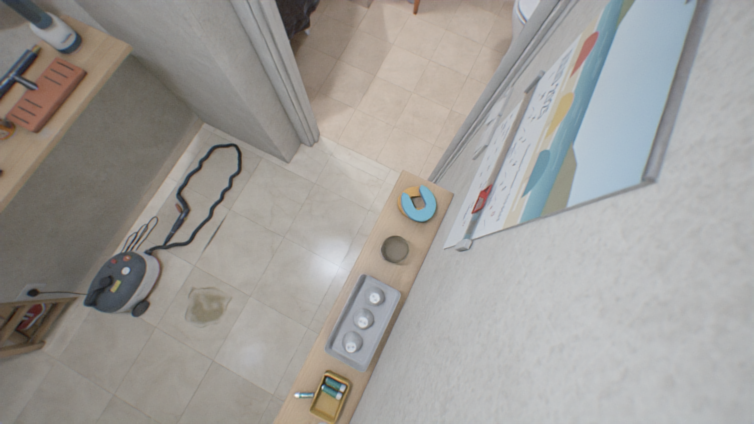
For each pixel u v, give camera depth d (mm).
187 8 784
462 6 2108
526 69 634
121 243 1723
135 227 1744
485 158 578
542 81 442
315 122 1729
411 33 2055
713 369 92
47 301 1502
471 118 1053
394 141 1876
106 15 1031
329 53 2016
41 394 1547
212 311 1643
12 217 1180
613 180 176
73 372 1571
